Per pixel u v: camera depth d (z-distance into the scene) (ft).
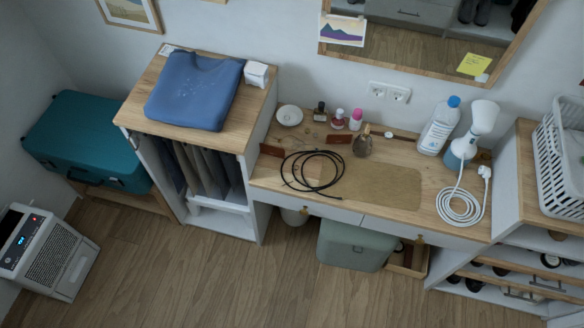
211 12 4.224
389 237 5.431
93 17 4.776
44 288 5.421
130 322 6.077
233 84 4.256
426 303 6.316
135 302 6.236
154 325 6.063
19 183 5.612
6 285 5.793
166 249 6.703
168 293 6.322
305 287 6.417
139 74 5.549
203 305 6.237
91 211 7.040
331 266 6.607
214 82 4.308
